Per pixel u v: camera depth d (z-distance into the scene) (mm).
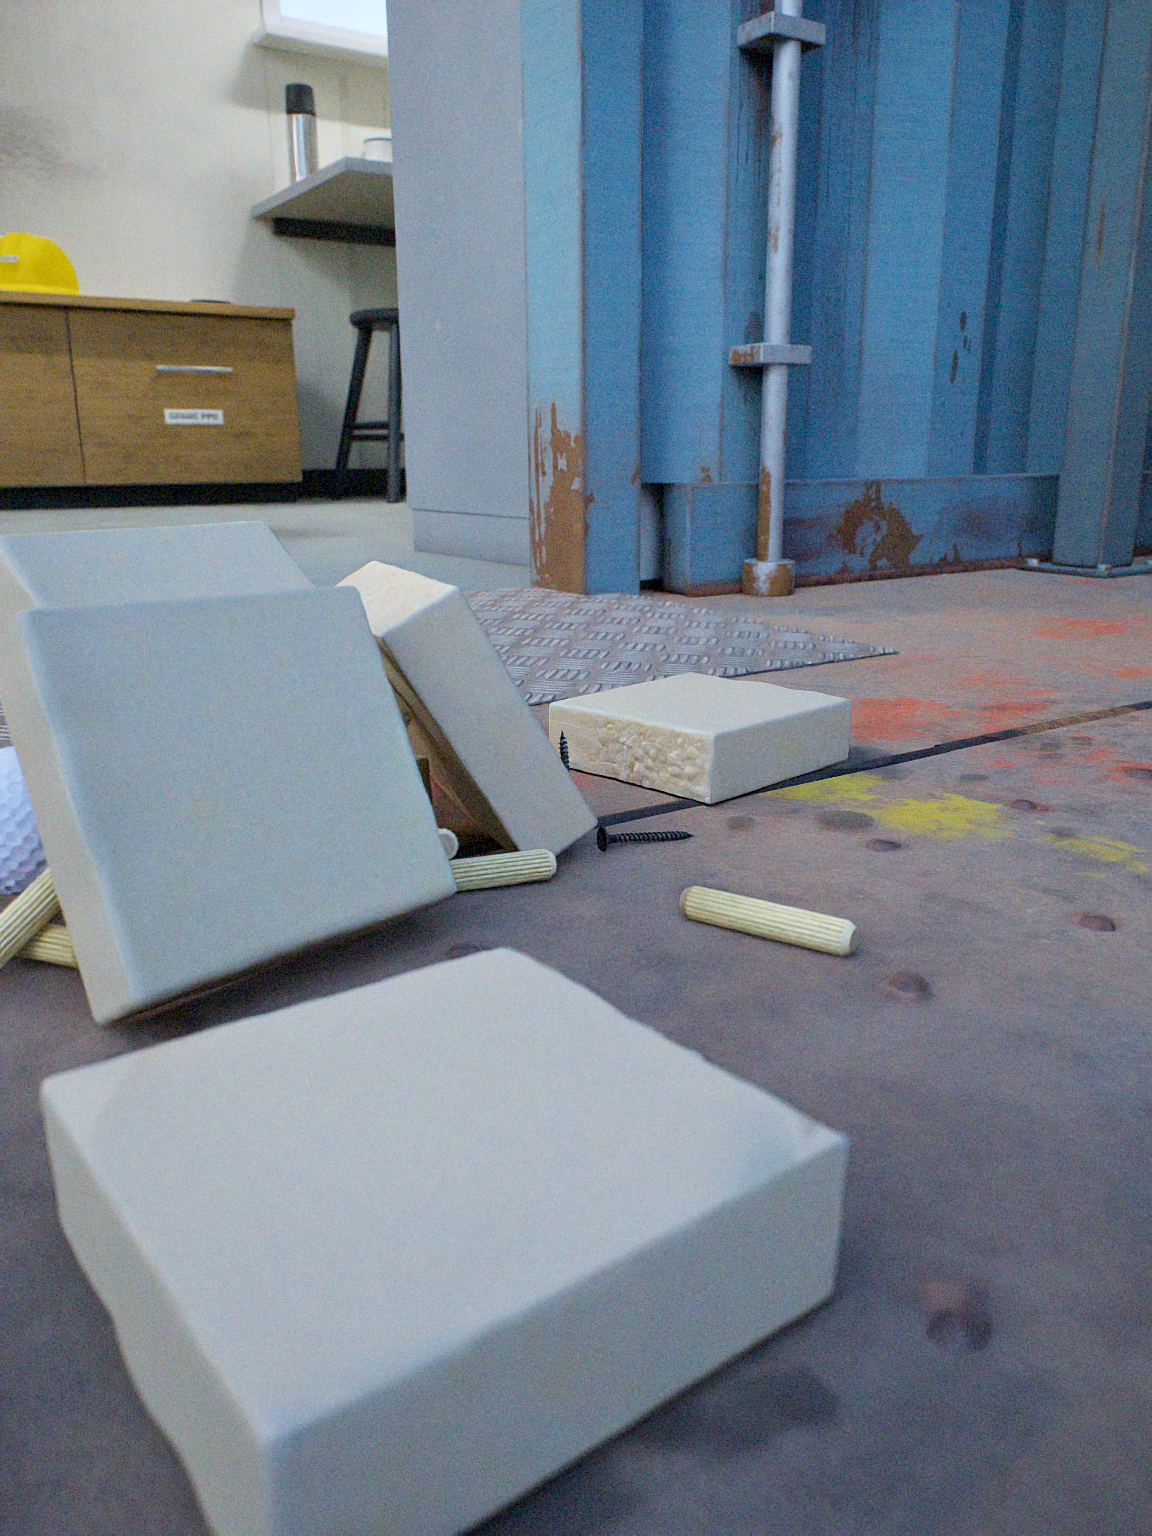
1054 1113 232
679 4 947
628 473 976
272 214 2973
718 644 765
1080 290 1180
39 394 2470
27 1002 281
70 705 256
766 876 362
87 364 2509
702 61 959
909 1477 150
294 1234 150
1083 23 1221
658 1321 152
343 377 3227
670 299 1005
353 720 303
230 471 2724
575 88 883
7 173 2689
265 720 287
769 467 1031
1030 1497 147
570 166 903
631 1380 151
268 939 271
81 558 329
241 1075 189
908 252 1139
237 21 2888
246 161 2969
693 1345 157
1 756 318
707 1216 154
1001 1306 180
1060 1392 163
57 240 2774
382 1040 201
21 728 264
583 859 378
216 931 263
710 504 1044
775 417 1019
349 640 310
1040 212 1260
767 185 1009
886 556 1185
